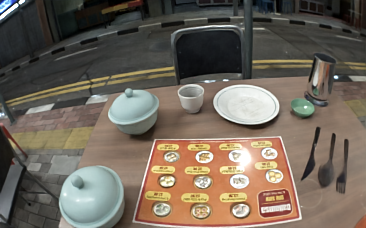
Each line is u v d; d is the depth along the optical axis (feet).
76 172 0.926
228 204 1.007
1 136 1.988
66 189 0.829
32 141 5.499
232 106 1.706
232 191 1.072
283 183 1.043
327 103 1.558
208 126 1.558
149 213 1.013
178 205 1.043
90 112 6.475
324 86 1.434
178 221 0.960
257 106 1.666
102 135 1.609
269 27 13.471
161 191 1.130
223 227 0.898
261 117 1.516
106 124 1.726
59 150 5.042
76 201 0.773
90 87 8.071
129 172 1.272
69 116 6.469
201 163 1.272
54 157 4.819
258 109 1.631
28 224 2.949
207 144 1.401
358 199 0.763
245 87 1.848
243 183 1.103
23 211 3.225
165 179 1.200
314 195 0.918
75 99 7.519
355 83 6.173
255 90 1.800
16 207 3.280
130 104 1.388
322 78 1.412
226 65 3.412
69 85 8.742
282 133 1.384
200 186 1.132
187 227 0.925
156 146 1.442
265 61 8.197
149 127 1.486
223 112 1.588
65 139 5.426
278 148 1.272
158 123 1.657
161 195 1.107
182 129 1.565
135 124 1.385
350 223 0.666
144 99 1.434
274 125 1.467
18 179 2.283
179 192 1.114
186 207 1.027
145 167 1.298
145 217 0.993
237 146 1.348
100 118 1.814
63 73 10.464
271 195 0.998
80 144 5.183
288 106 1.633
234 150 1.323
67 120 6.266
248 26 4.757
